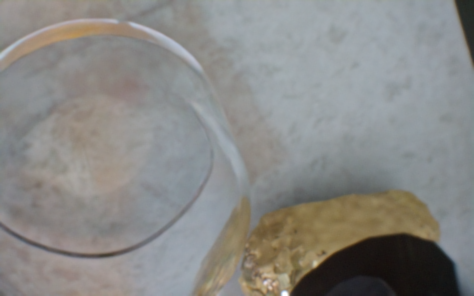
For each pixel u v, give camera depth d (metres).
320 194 0.282
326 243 0.251
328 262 0.057
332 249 0.249
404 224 0.258
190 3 0.249
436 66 0.270
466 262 0.303
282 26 0.256
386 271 0.053
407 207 0.266
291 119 0.269
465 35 0.332
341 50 0.263
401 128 0.277
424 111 0.276
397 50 0.266
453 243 0.298
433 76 0.271
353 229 0.256
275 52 0.259
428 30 0.265
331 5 0.256
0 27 0.242
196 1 0.249
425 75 0.271
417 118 0.276
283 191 0.279
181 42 0.253
